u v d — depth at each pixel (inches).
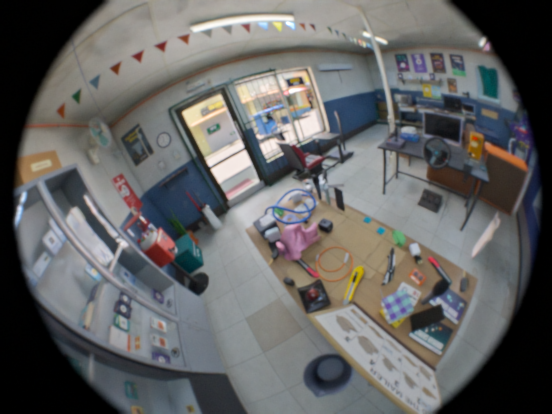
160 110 68.24
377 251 22.83
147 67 34.72
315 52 97.45
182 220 101.22
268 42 66.09
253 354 35.25
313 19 43.00
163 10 11.52
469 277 9.51
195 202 102.25
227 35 43.36
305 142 129.38
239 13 28.82
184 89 70.43
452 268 12.79
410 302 13.13
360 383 17.99
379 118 169.92
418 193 62.87
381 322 13.81
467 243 29.91
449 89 63.25
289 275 25.92
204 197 104.48
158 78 50.13
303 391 21.10
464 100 53.98
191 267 74.47
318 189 37.87
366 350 7.38
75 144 22.53
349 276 21.65
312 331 37.82
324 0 25.28
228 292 59.88
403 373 4.38
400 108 120.50
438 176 53.49
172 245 57.32
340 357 24.35
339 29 55.96
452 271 12.48
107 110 38.34
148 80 45.16
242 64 79.97
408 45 66.18
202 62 61.50
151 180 80.86
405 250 20.32
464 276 10.34
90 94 19.07
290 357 32.15
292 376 26.34
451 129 32.31
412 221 53.44
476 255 23.87
